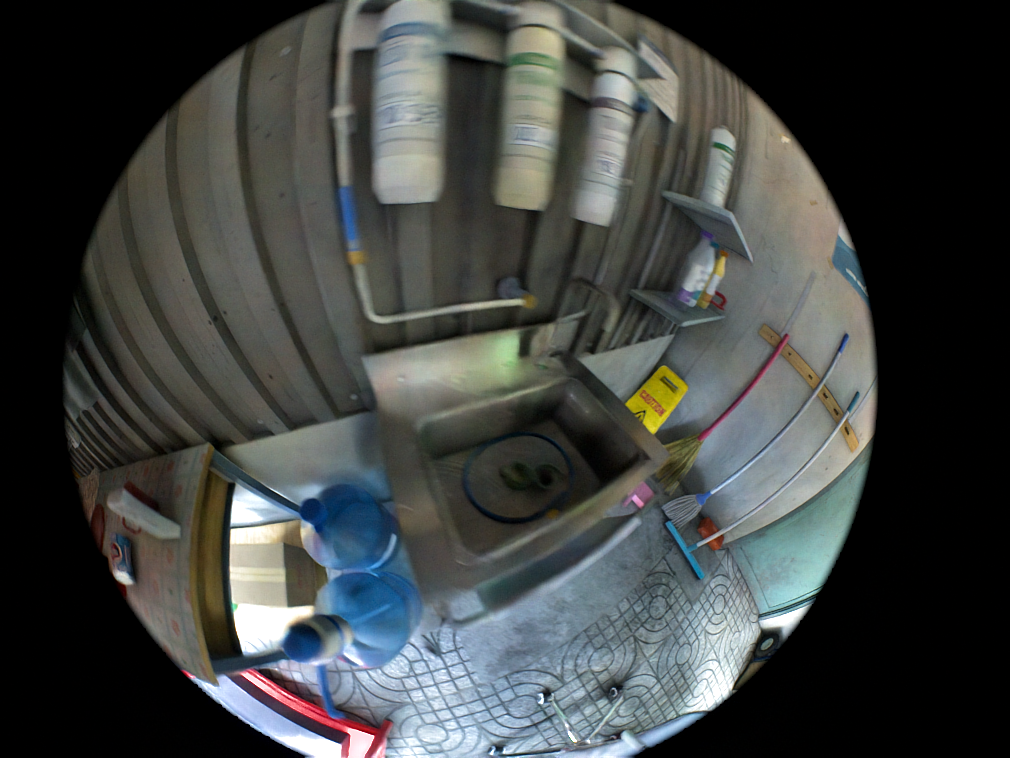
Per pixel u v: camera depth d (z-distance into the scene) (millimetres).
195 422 296
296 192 187
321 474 584
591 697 292
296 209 202
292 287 270
